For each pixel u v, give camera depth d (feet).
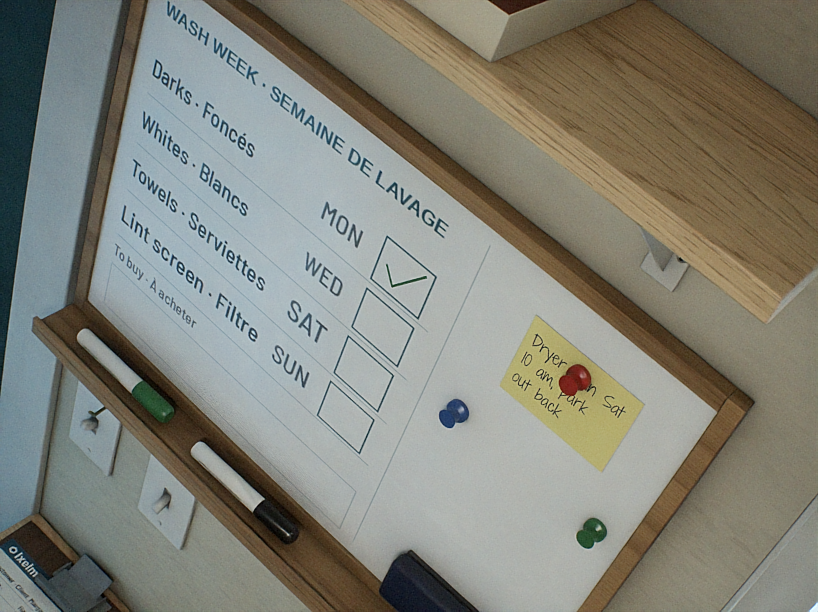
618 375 2.919
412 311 3.263
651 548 3.115
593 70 2.259
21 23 3.965
